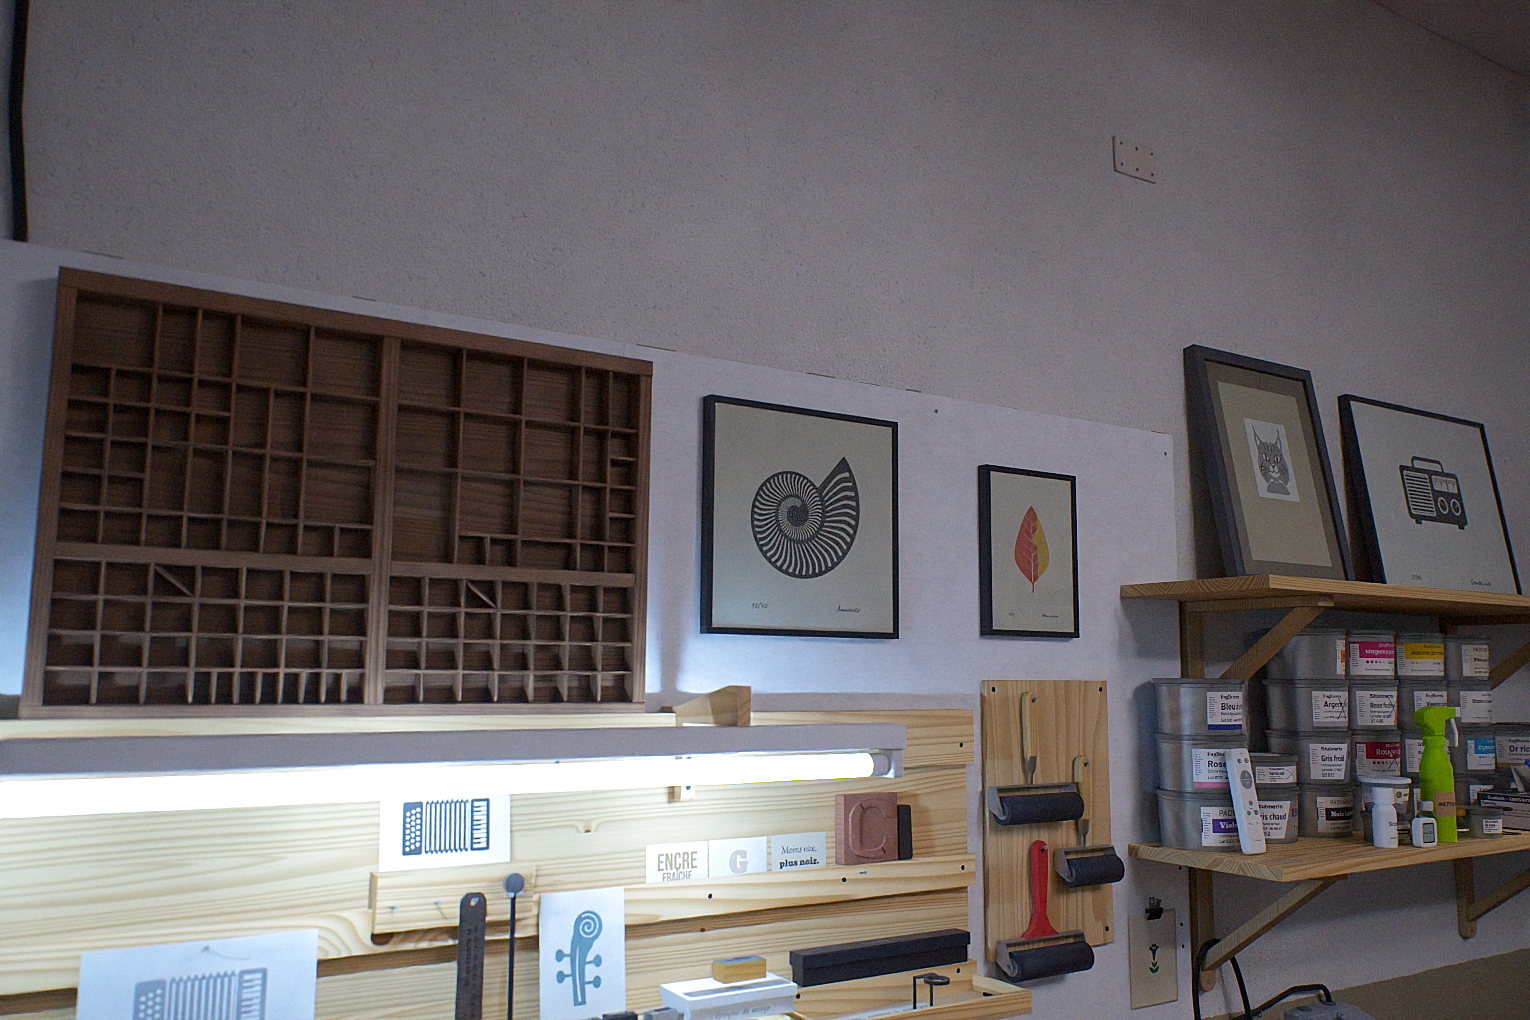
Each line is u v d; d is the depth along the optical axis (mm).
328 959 1261
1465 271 2743
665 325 1607
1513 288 2854
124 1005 1143
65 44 1258
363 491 1341
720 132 1688
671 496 1562
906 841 1653
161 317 1229
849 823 1604
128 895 1171
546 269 1523
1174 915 1979
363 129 1417
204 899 1205
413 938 1292
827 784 1618
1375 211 2568
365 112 1420
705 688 1559
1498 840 2017
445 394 1403
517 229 1508
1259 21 2414
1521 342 2847
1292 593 1868
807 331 1732
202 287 1285
